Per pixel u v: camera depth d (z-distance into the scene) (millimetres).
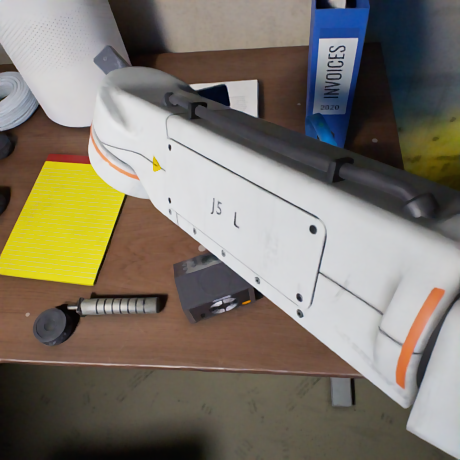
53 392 1408
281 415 1296
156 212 836
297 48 1036
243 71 1016
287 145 188
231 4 1012
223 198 217
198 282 659
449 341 121
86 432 1333
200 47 1122
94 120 304
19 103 970
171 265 772
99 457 1292
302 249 178
